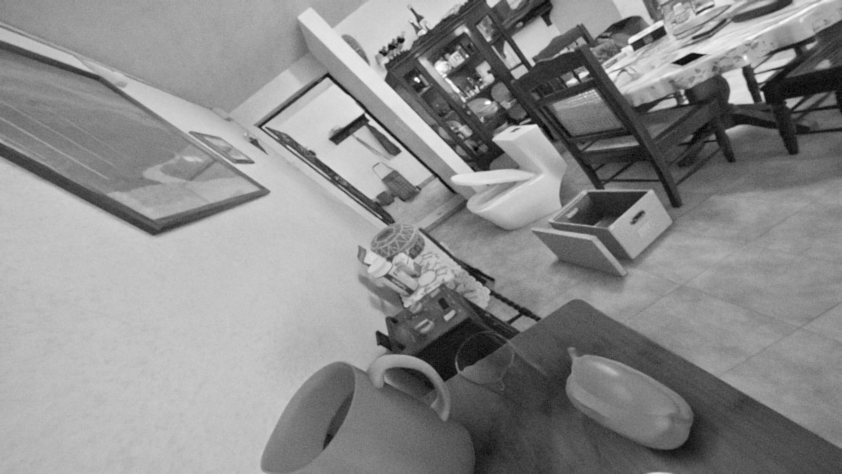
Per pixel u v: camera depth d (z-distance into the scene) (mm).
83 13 965
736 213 1196
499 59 2212
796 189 1128
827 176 1098
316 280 850
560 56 1104
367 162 4813
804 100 1171
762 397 742
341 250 1311
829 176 1094
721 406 237
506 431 319
